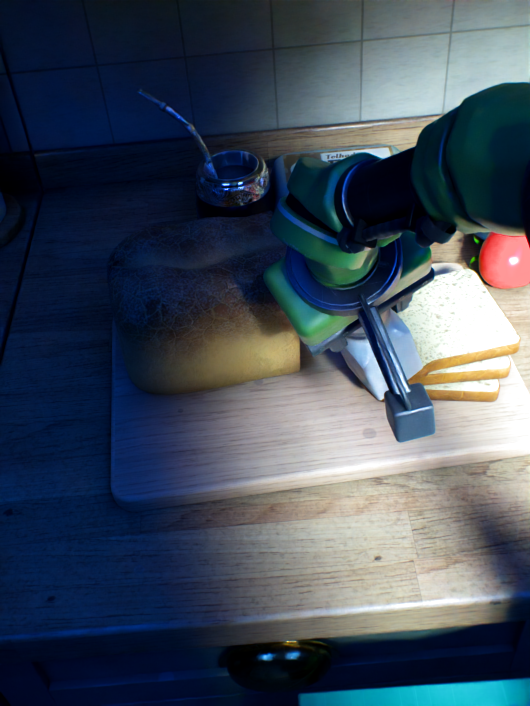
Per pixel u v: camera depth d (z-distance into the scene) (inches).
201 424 26.68
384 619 22.74
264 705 29.50
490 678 28.89
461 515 24.31
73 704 28.53
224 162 33.25
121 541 24.51
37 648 22.84
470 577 22.82
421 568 23.13
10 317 32.85
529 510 24.26
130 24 34.10
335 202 14.45
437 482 25.23
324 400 27.06
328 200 14.47
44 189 40.08
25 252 35.82
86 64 35.22
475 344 26.28
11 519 25.39
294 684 25.86
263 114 37.35
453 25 34.88
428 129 11.56
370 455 25.26
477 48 35.67
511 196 9.88
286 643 25.87
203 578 23.41
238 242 26.03
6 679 26.81
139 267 25.68
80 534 24.80
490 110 10.30
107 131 37.54
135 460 25.79
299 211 15.60
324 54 35.48
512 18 34.80
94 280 33.83
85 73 35.51
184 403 27.42
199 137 31.63
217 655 27.10
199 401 27.43
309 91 36.67
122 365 28.97
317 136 38.02
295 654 25.78
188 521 24.86
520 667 28.34
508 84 10.71
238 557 23.82
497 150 9.97
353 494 25.14
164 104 30.97
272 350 26.25
